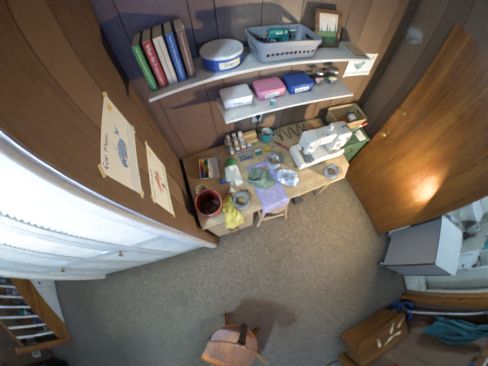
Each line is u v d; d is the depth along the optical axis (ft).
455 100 1.913
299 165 4.370
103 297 5.500
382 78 3.897
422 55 2.331
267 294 5.721
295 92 3.332
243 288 5.805
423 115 2.891
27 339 2.738
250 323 5.378
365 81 4.014
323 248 6.190
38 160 0.581
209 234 5.437
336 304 5.480
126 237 2.555
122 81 1.948
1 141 0.334
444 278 4.327
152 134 2.911
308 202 6.761
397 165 4.323
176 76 2.189
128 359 4.605
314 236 6.343
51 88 0.654
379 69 3.619
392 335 3.673
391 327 3.779
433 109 2.558
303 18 2.134
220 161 4.641
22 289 3.291
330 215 6.579
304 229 6.437
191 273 5.976
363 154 5.535
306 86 3.236
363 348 3.657
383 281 5.620
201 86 2.948
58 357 3.823
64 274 3.693
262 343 5.103
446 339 2.005
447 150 2.598
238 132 4.396
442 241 3.307
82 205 1.048
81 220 1.528
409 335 3.496
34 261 1.992
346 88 3.475
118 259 3.953
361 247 6.132
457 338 1.584
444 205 3.075
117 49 1.701
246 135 4.531
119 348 4.755
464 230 5.936
